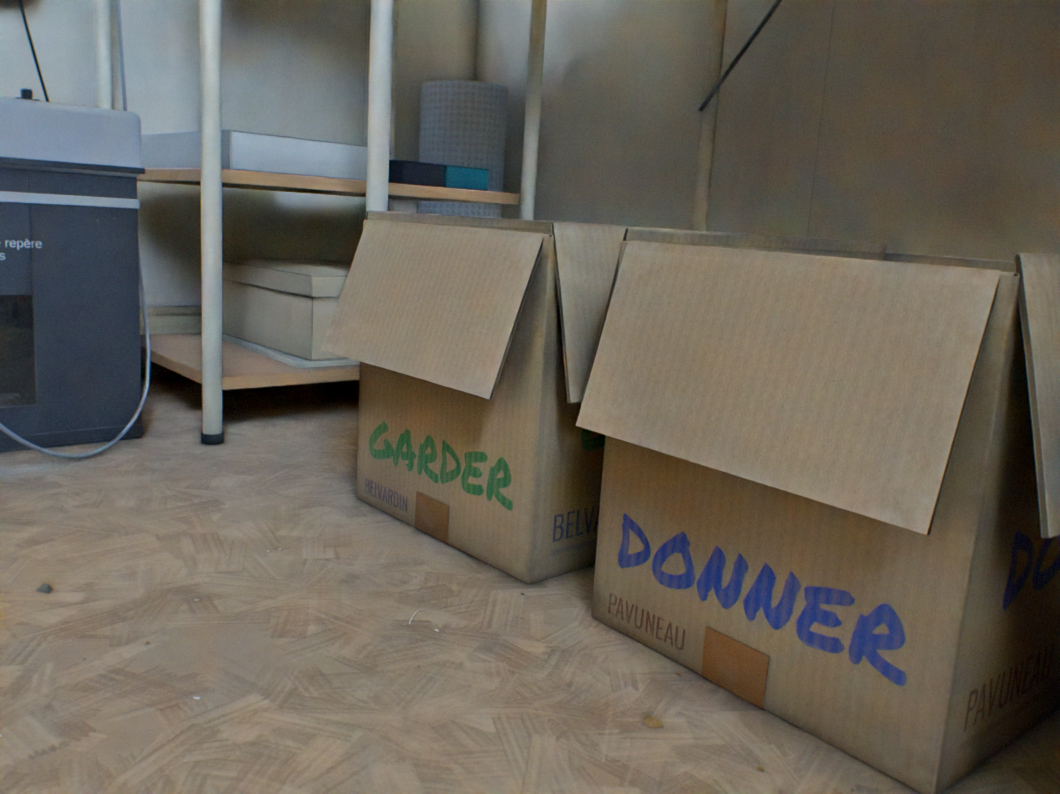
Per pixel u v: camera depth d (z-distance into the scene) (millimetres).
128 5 1331
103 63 1270
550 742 505
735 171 1311
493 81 1703
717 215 1341
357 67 1582
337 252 1621
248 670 562
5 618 610
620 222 1488
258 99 1480
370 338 793
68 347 1009
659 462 604
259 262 1334
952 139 1076
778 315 512
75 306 1006
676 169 1392
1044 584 520
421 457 814
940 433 433
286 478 959
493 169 1575
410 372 740
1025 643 517
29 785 441
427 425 803
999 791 486
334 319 841
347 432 1171
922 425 440
